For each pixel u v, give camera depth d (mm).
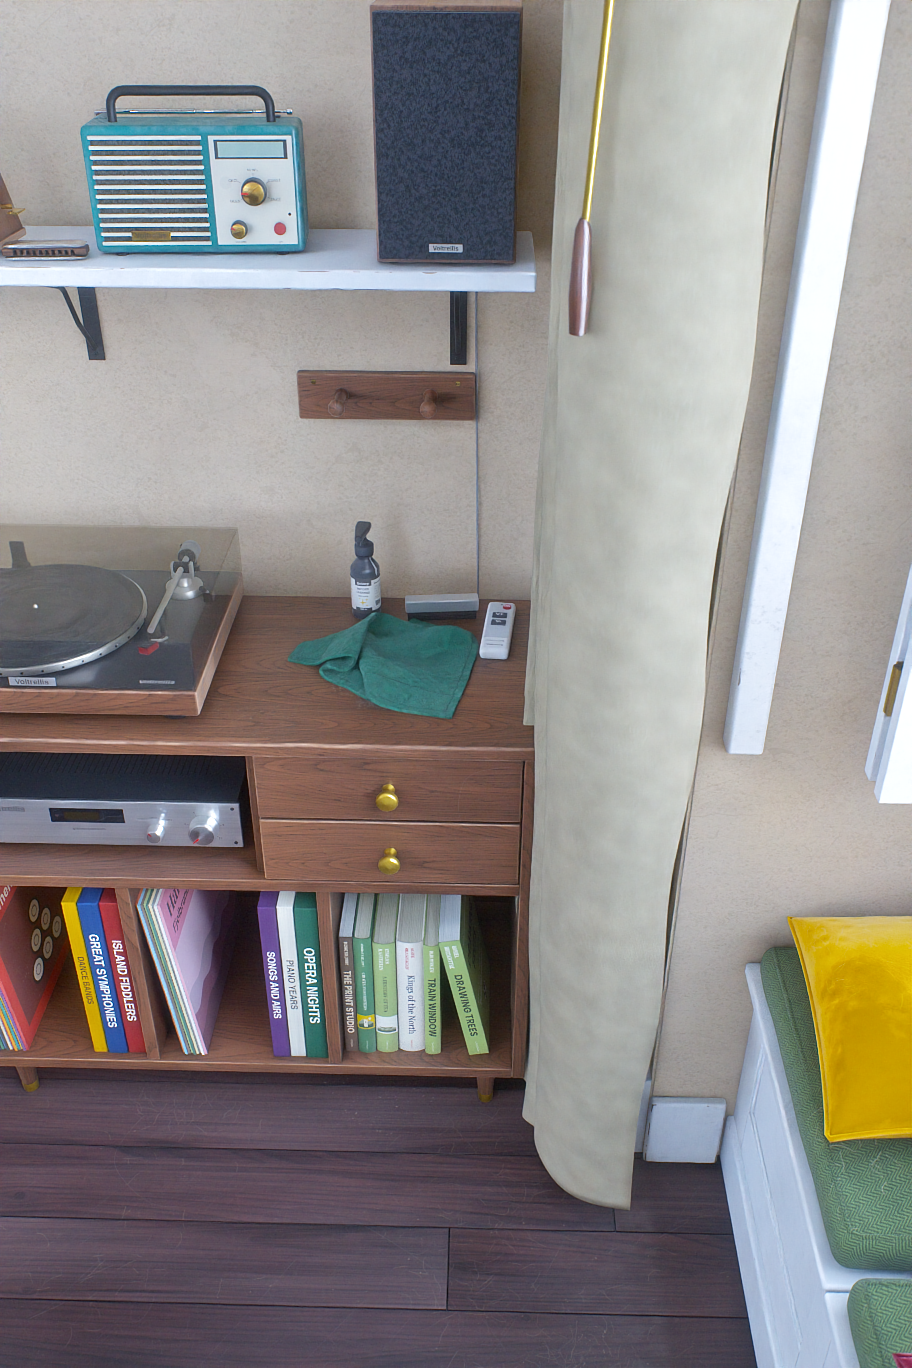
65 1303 1732
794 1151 1449
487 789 1616
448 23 1345
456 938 1806
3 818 1736
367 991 1864
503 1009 2014
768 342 1247
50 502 1911
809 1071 1478
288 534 1931
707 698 1481
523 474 1867
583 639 1361
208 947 1982
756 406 1284
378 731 1601
